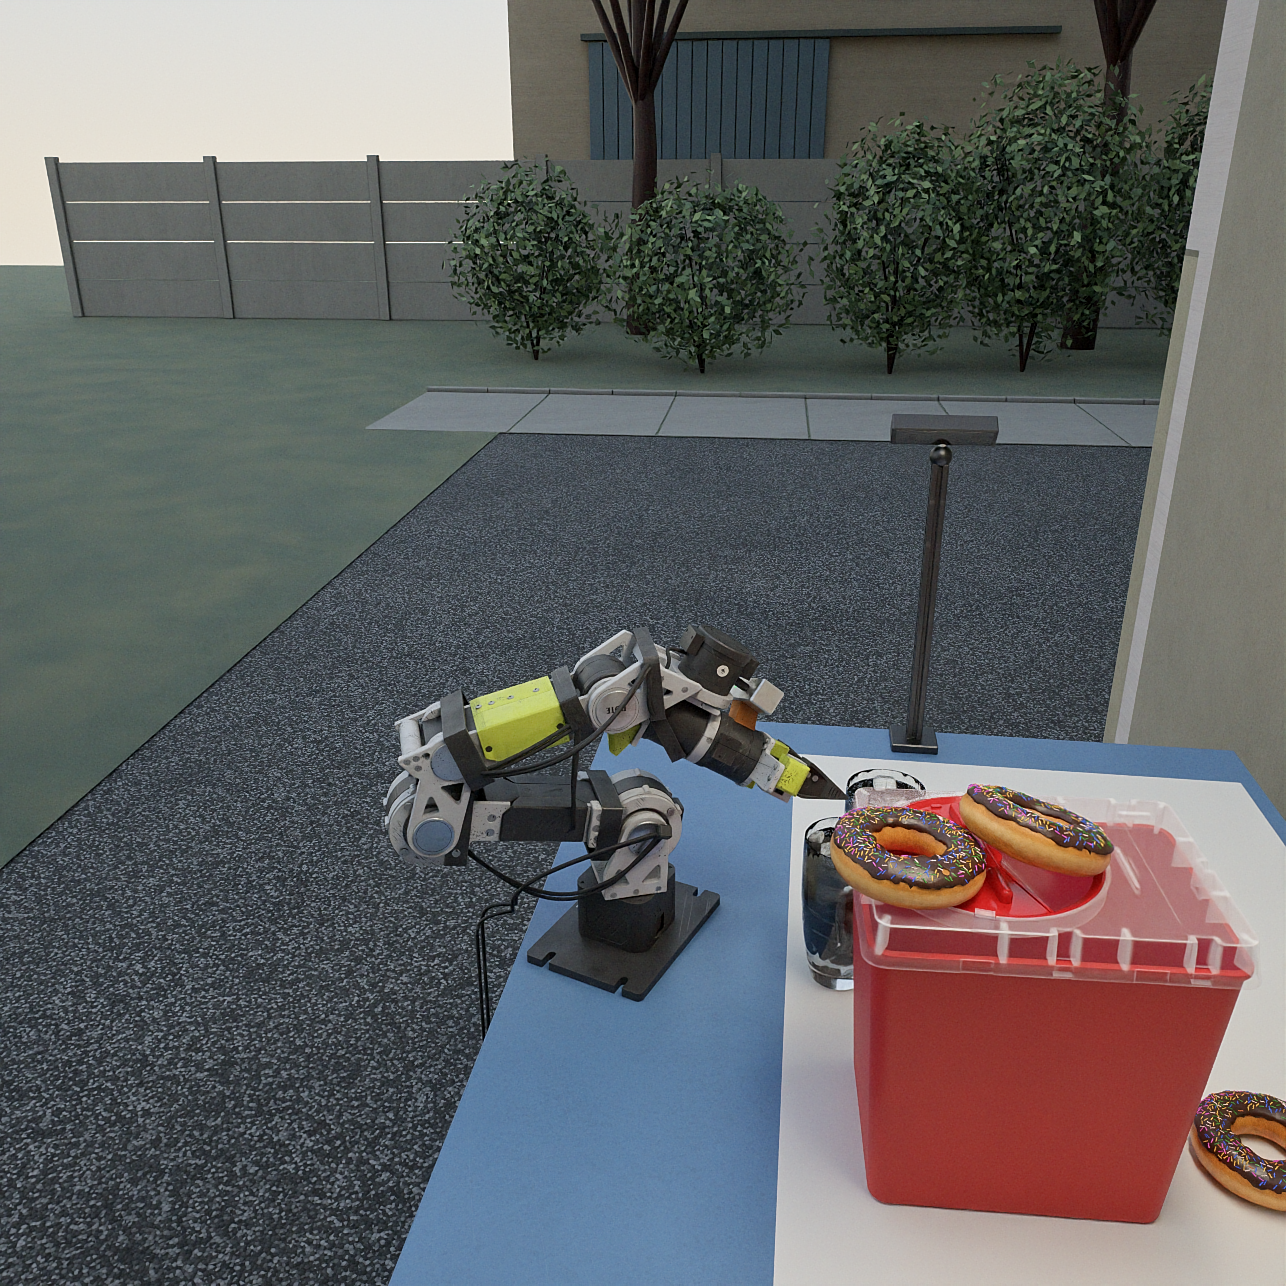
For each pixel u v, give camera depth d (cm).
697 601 449.0
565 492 609.0
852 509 575.9
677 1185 85.2
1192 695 195.7
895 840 79.4
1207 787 140.9
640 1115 91.6
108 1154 193.0
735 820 134.1
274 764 323.1
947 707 357.4
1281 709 162.0
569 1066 96.7
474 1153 88.0
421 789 98.6
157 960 241.4
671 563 494.2
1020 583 468.4
